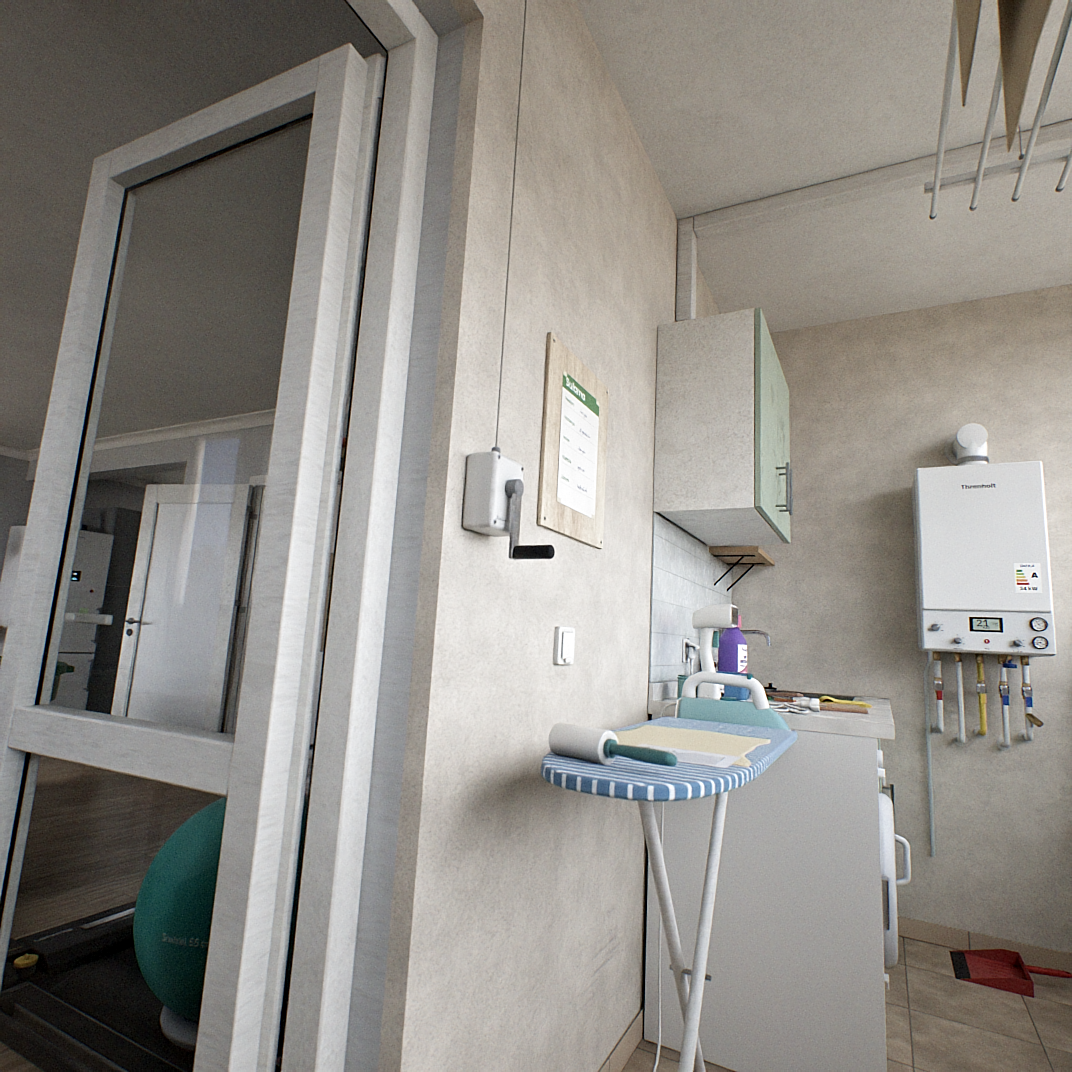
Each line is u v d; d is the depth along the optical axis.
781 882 1.679
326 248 1.115
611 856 1.637
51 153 2.212
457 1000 1.039
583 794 1.496
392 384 1.093
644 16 1.614
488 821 1.135
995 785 2.473
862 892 1.594
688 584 2.341
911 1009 2.003
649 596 1.966
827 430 2.973
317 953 0.942
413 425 1.107
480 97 1.178
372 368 1.092
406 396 1.126
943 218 2.287
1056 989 2.177
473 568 1.115
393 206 1.135
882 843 1.710
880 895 1.576
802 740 1.712
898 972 2.233
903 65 1.707
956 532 2.415
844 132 1.936
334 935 0.945
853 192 2.099
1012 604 2.300
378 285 1.119
